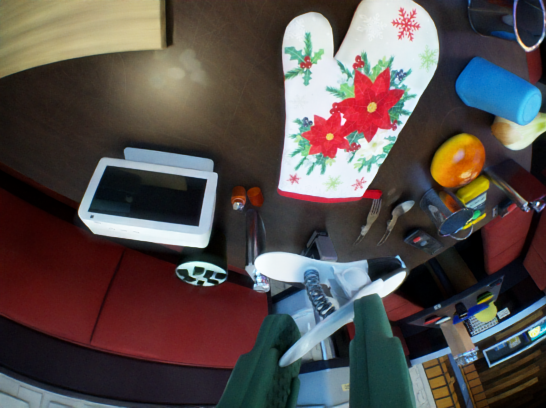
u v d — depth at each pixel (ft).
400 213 1.258
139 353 1.762
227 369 2.346
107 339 1.626
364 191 1.059
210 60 0.627
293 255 0.359
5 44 0.349
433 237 1.550
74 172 0.864
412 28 0.512
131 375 1.631
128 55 0.570
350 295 0.301
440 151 0.889
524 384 6.232
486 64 0.548
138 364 1.744
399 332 7.216
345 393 2.429
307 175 0.936
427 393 6.823
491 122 0.813
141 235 0.691
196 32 0.557
